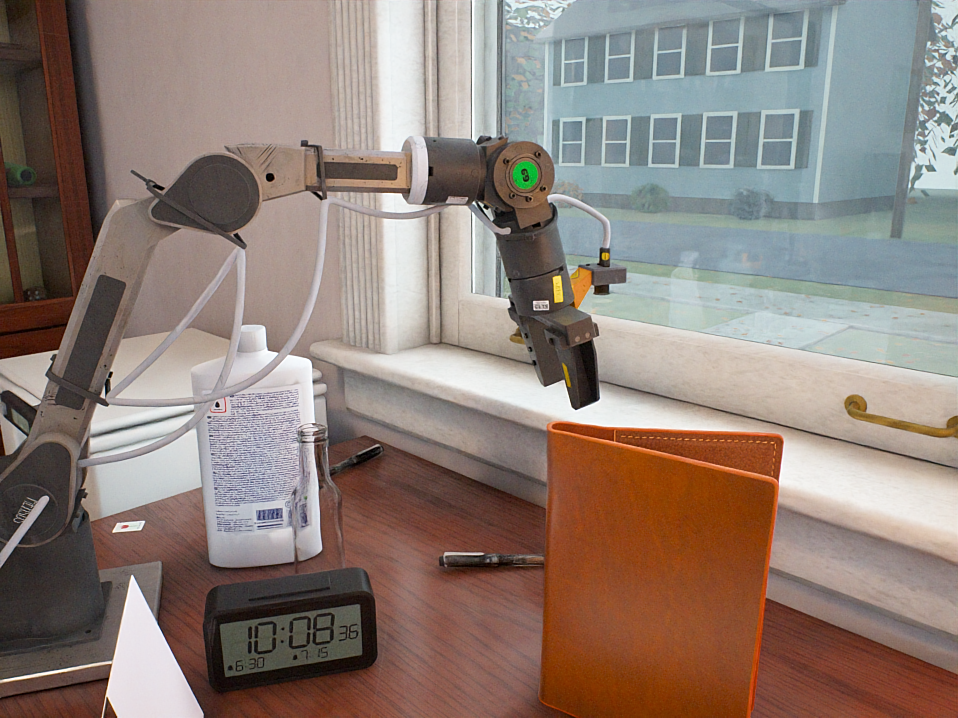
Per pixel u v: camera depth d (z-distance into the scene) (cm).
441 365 102.3
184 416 97.3
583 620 53.4
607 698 53.7
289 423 73.8
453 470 105.4
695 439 51.4
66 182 163.3
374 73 98.7
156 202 55.5
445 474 98.8
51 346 167.1
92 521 85.9
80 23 169.2
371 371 104.2
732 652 47.4
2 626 60.7
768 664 61.6
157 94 148.4
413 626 66.8
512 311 77.3
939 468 68.3
